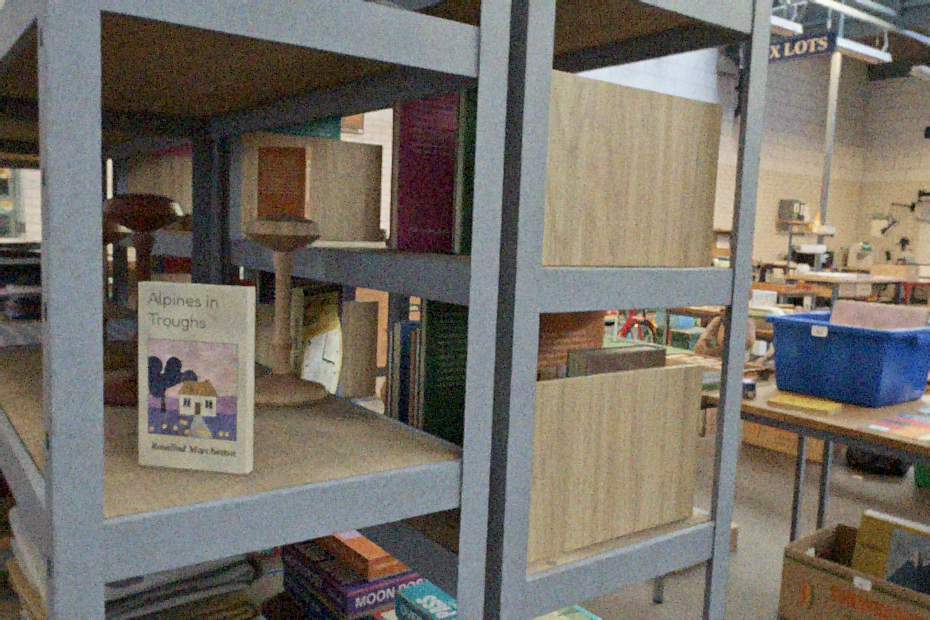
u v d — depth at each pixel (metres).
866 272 14.268
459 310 1.210
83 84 0.577
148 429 0.765
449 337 1.204
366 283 1.106
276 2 0.658
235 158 1.555
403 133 1.215
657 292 0.979
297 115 1.174
